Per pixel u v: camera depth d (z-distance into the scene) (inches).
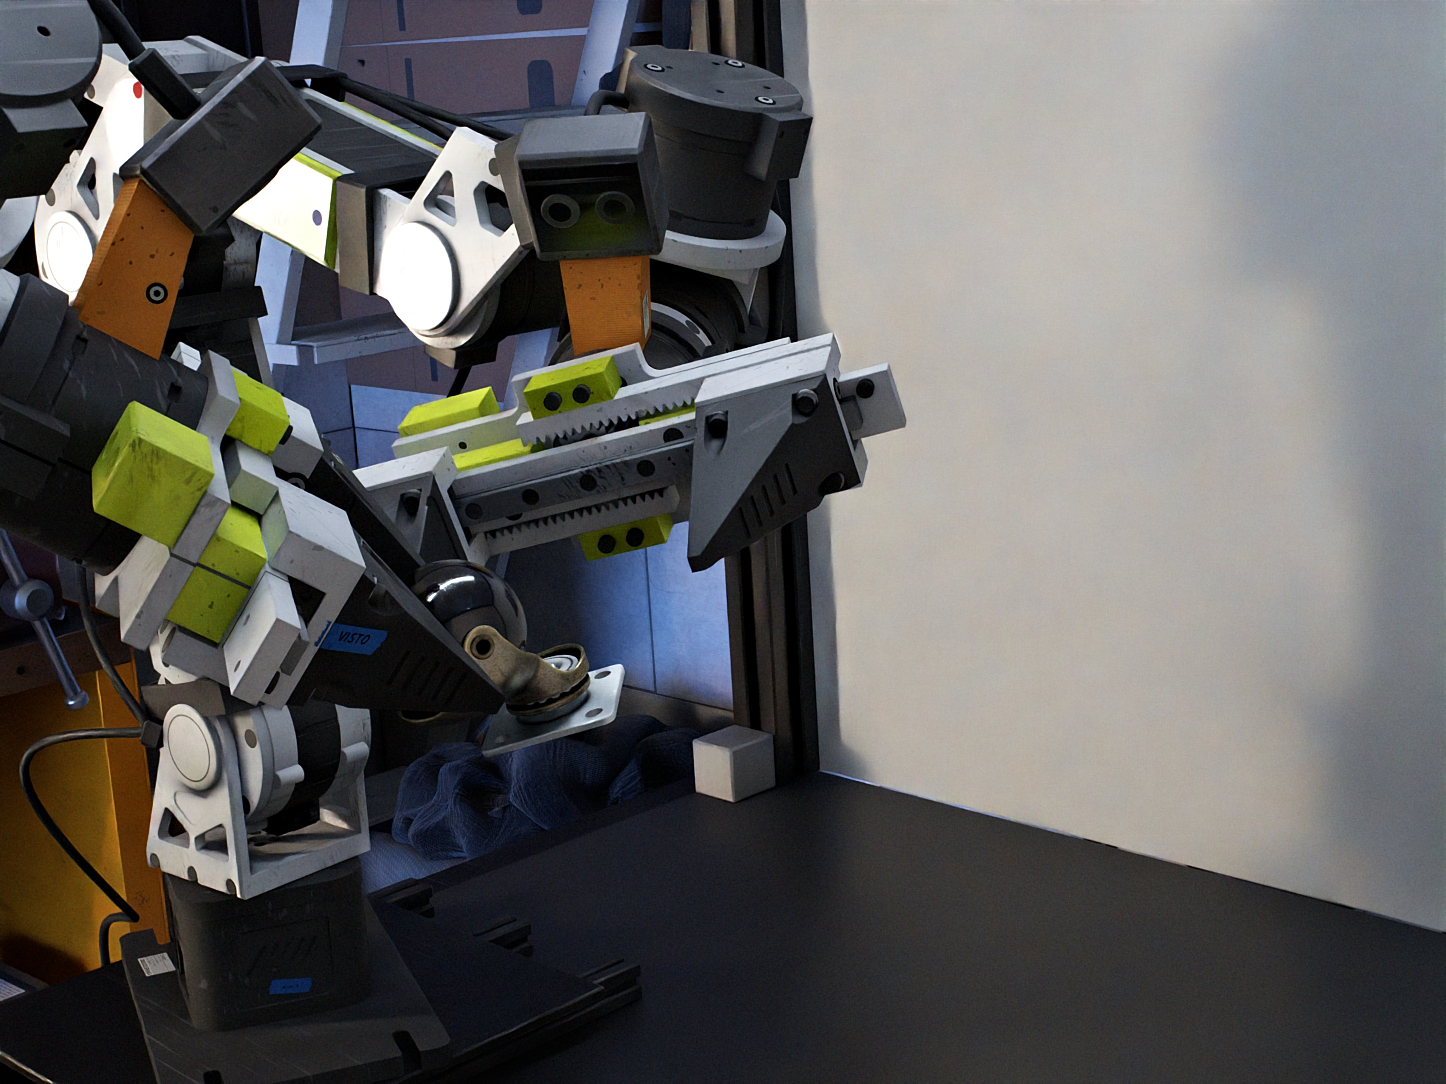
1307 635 45.73
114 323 21.25
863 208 52.03
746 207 30.16
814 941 46.27
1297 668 46.06
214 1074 38.84
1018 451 50.18
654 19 97.54
